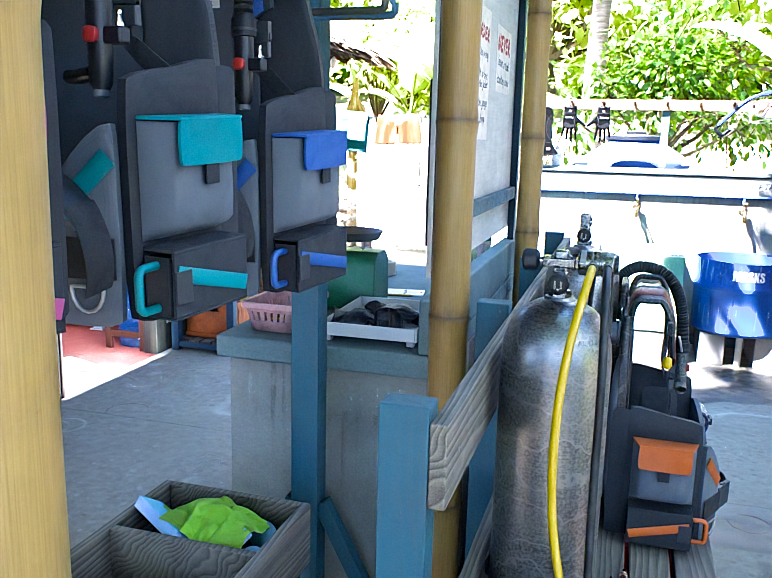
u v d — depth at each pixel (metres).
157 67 0.958
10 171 0.426
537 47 2.812
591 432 1.294
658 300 1.820
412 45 10.397
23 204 0.436
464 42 1.604
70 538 2.699
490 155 2.600
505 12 2.660
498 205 2.708
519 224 2.947
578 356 1.259
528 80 2.848
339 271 1.379
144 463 3.319
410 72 10.826
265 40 1.271
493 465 1.763
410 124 8.522
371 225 9.646
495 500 1.386
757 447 3.658
